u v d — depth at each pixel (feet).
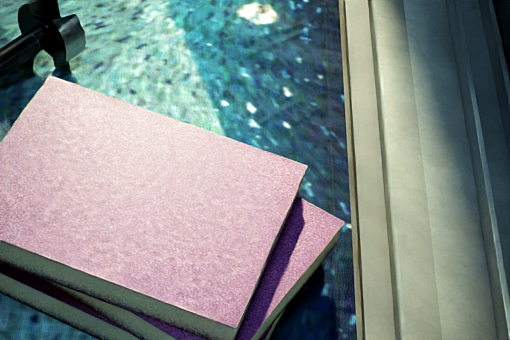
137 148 1.752
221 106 2.035
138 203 1.678
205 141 1.787
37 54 2.047
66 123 1.763
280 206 1.721
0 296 1.681
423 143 2.022
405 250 1.845
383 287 1.821
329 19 2.255
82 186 1.682
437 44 2.221
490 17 2.246
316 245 1.737
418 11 2.282
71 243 1.607
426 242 1.864
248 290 1.604
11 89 1.977
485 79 2.174
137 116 1.799
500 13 2.284
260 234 1.677
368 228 1.901
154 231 1.647
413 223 1.888
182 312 1.569
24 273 1.662
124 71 2.055
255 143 1.986
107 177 1.702
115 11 2.163
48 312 1.668
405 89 2.113
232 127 2.004
